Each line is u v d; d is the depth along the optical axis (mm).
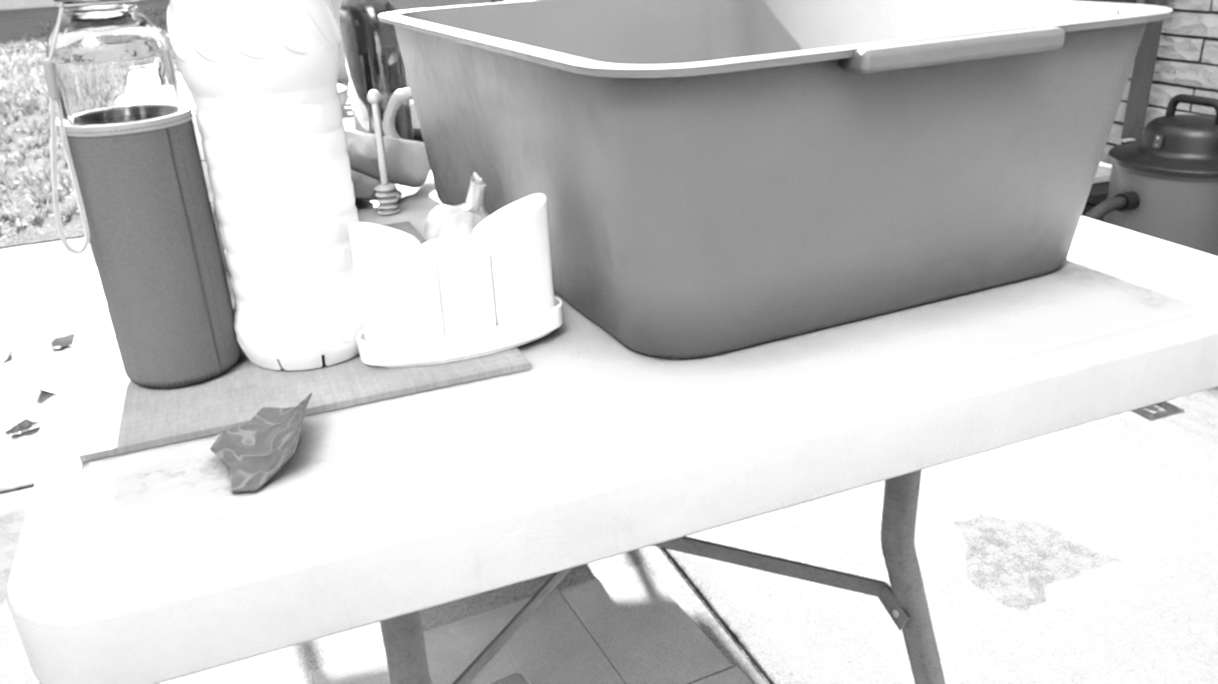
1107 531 1617
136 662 387
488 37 625
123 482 461
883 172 548
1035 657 1355
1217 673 1310
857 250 567
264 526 420
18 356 2550
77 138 485
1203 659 1335
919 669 886
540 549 441
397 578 418
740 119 490
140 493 451
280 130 504
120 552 407
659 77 455
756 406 501
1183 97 2388
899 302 602
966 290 625
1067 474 1784
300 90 503
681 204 503
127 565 398
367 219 869
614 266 547
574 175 560
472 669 772
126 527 425
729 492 471
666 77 467
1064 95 581
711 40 1008
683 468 456
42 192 4147
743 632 1432
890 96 525
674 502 460
